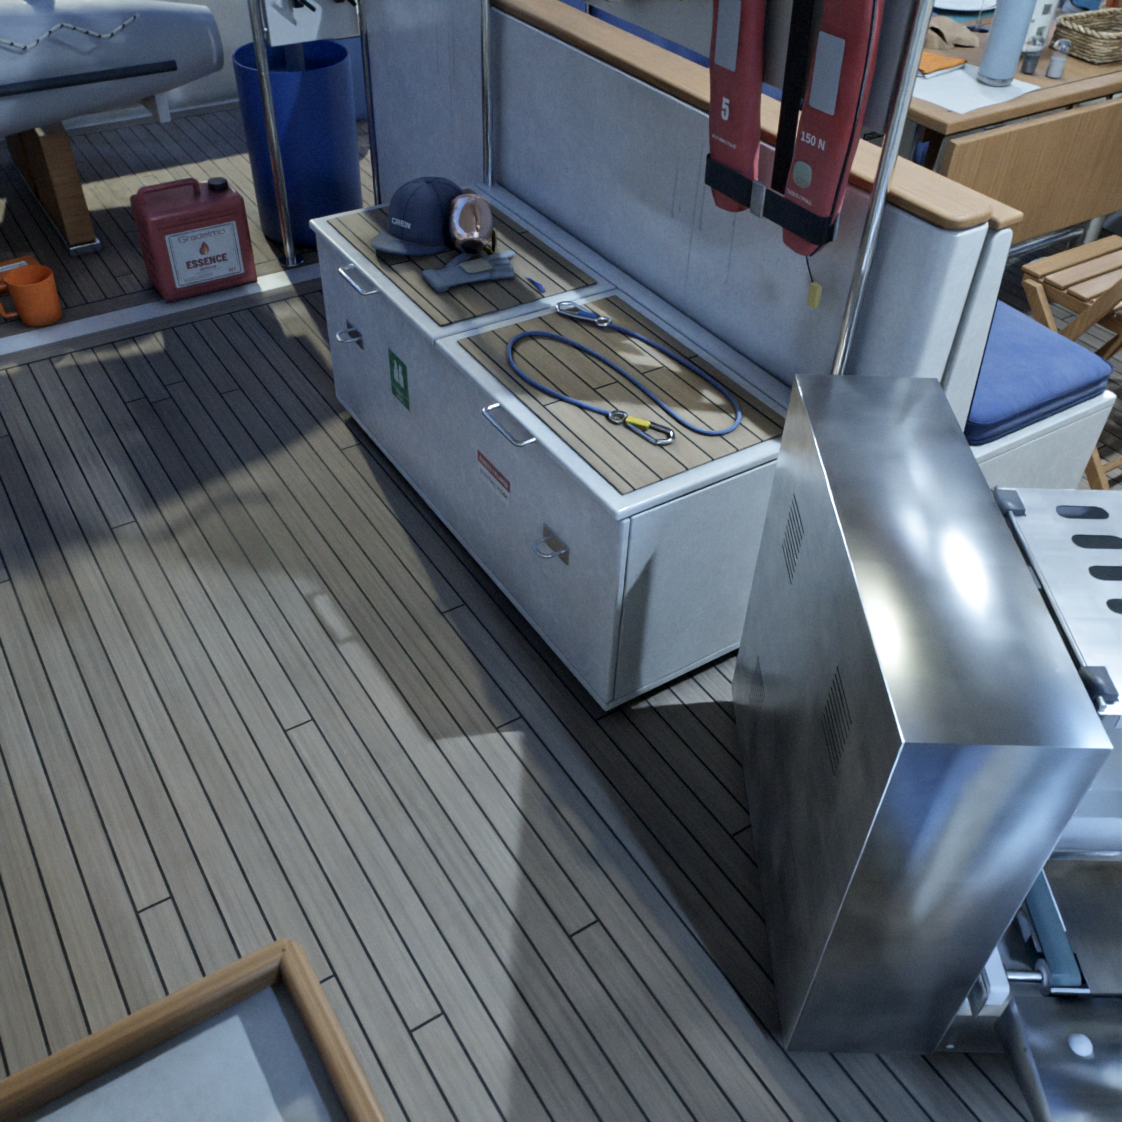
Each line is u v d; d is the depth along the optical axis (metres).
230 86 4.344
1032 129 2.364
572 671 2.013
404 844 1.766
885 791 1.096
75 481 2.464
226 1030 0.596
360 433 2.636
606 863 1.749
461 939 1.643
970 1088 1.496
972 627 1.165
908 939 1.289
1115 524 1.330
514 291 2.142
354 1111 0.545
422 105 2.763
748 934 1.662
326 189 3.269
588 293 2.156
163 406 2.701
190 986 0.592
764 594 1.717
